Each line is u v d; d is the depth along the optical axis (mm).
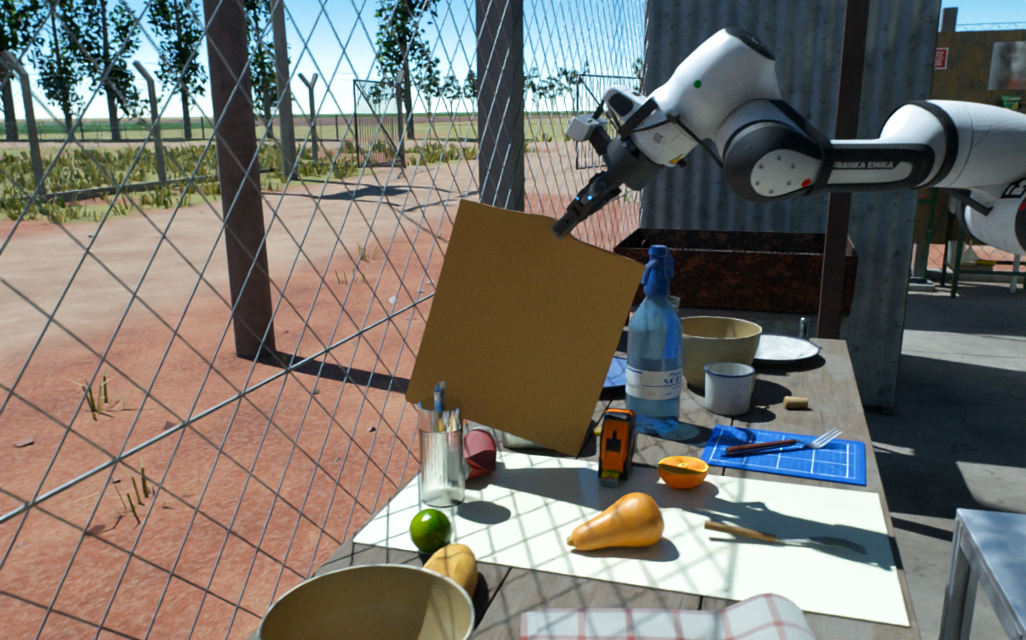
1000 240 1122
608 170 1108
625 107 1080
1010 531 1429
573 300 1230
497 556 1047
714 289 2965
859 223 3502
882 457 3219
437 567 937
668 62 3554
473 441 1317
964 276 6454
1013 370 4264
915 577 2394
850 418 1508
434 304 1246
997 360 4435
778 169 995
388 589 807
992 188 1108
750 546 1064
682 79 1041
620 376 1752
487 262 1222
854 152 1007
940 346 4707
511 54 1973
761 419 1508
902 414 3669
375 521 1141
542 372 1270
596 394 1268
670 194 3698
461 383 1285
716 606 941
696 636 867
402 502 1195
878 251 3506
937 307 5628
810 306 2923
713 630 875
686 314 3108
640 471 1289
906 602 945
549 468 1304
